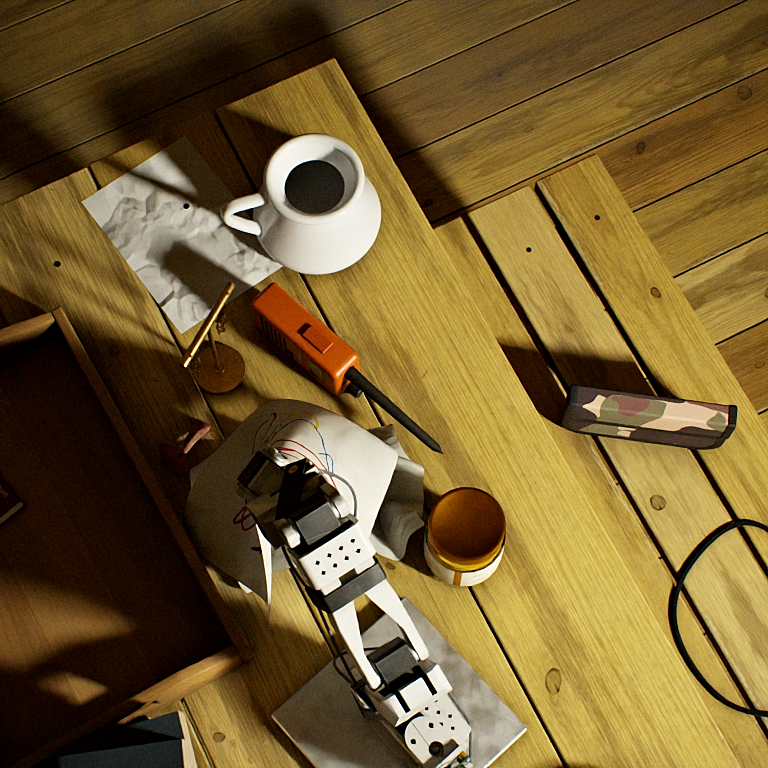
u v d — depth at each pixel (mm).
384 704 1244
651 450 1899
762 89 2570
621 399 1806
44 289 1642
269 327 1588
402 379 1610
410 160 2530
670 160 2528
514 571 1545
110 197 1676
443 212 2500
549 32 2605
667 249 2478
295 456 1392
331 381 1566
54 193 1678
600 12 2617
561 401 1920
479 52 2593
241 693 1507
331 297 1639
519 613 1532
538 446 1586
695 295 2453
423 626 1515
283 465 1282
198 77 2579
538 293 1966
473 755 1475
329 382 1575
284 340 1580
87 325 1629
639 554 1858
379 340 1623
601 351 1941
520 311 1974
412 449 1585
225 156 1692
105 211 1671
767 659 1818
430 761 1401
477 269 1976
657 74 2580
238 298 1639
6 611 1524
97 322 1630
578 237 1990
